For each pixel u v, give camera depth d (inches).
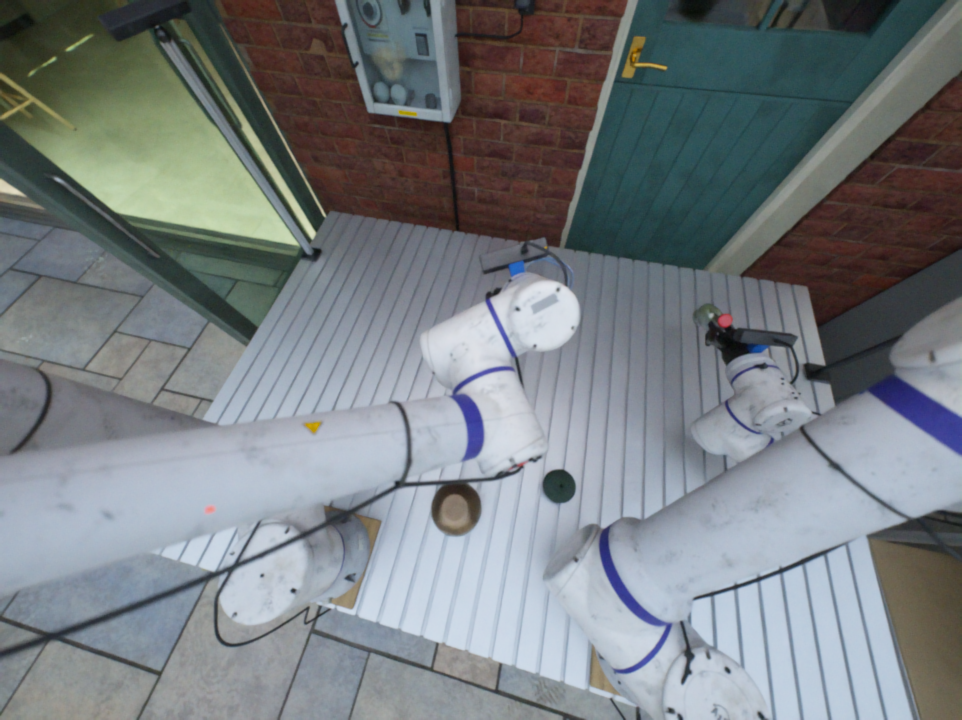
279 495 10.43
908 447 12.37
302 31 44.92
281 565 22.90
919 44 38.60
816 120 48.10
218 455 9.72
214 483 9.42
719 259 70.42
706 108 49.73
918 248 51.39
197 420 19.51
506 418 15.98
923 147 40.61
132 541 8.58
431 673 53.84
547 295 16.88
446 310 45.75
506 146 51.97
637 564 20.22
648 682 20.54
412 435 13.15
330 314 45.87
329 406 40.05
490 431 15.47
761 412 27.63
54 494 7.83
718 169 56.76
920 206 46.29
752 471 16.52
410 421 13.39
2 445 11.37
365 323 45.11
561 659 29.38
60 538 7.76
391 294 47.14
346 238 52.06
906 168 42.89
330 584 27.54
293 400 40.48
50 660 55.86
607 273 47.93
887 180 44.44
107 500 8.22
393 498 35.60
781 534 15.23
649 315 44.68
